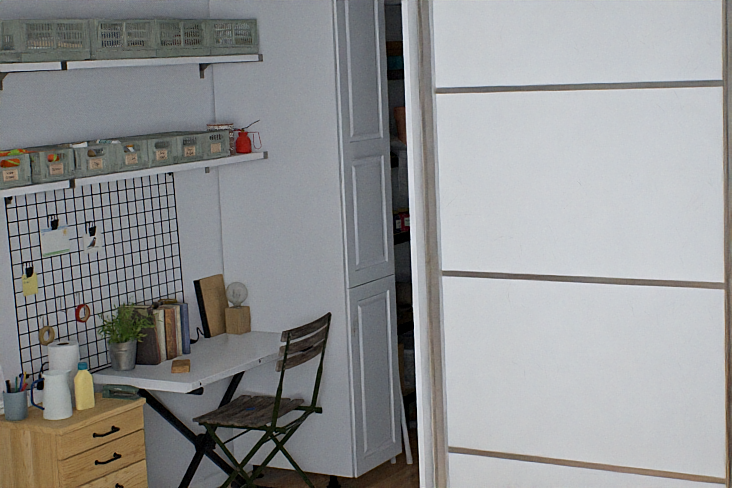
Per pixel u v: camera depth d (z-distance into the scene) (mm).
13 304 4917
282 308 5867
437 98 3929
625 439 3785
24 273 4960
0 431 4675
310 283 5779
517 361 3915
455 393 4028
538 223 3827
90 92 5236
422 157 3953
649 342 3713
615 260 3730
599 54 3675
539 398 3896
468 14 3847
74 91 5159
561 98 3744
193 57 5289
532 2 3749
